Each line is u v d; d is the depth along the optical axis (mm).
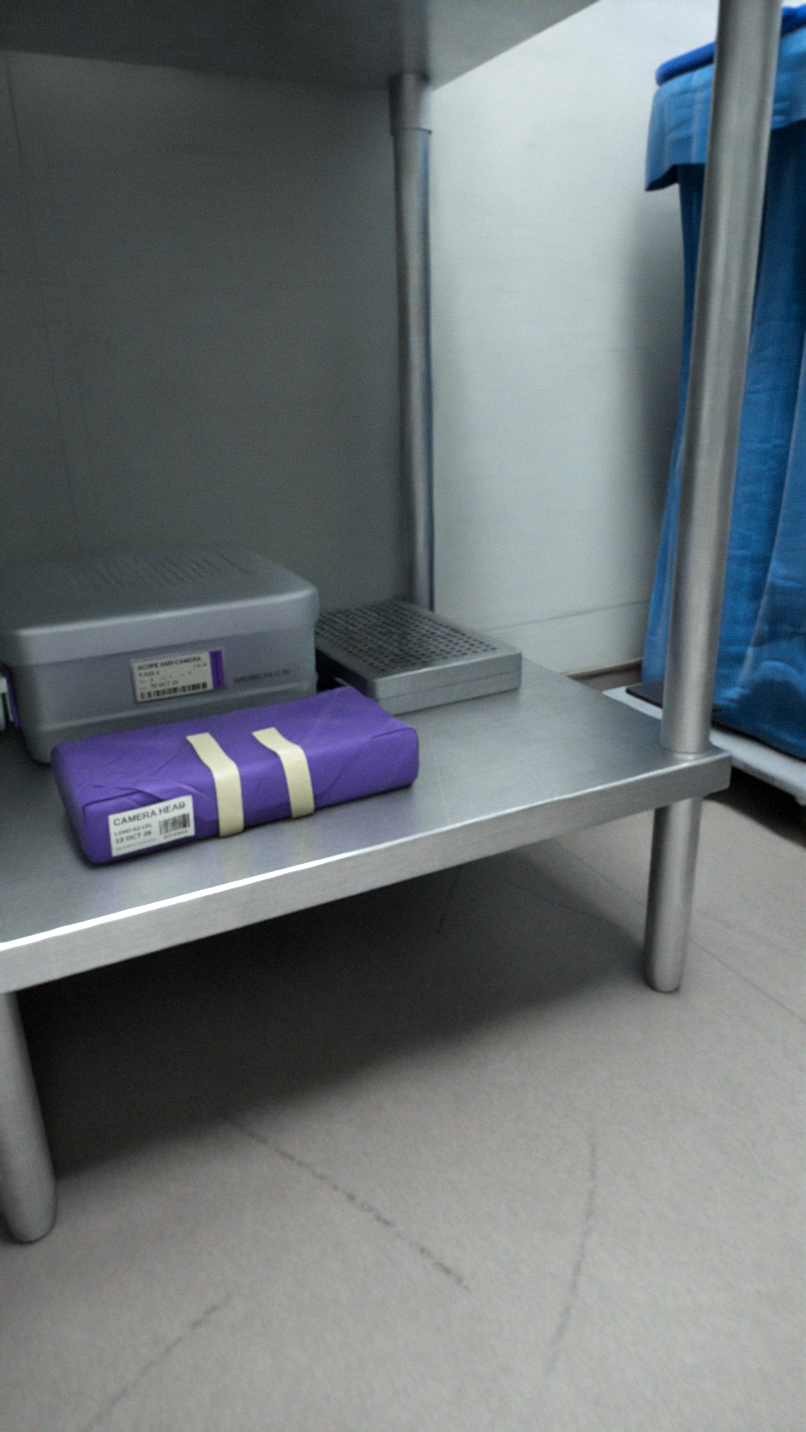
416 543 1175
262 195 1055
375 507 1238
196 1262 634
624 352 1336
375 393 1188
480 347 1233
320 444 1177
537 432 1313
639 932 982
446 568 1316
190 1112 762
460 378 1234
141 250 1018
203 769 668
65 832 694
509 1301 602
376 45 899
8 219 954
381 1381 557
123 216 1000
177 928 608
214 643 824
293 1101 770
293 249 1089
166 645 802
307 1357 572
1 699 836
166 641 801
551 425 1320
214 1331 589
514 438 1299
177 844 668
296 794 692
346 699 795
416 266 1061
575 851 1146
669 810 817
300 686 876
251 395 1119
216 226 1044
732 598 1196
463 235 1175
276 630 842
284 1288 615
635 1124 738
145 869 639
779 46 952
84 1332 590
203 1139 735
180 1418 541
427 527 1171
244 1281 620
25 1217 640
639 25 1193
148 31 844
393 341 1178
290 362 1128
